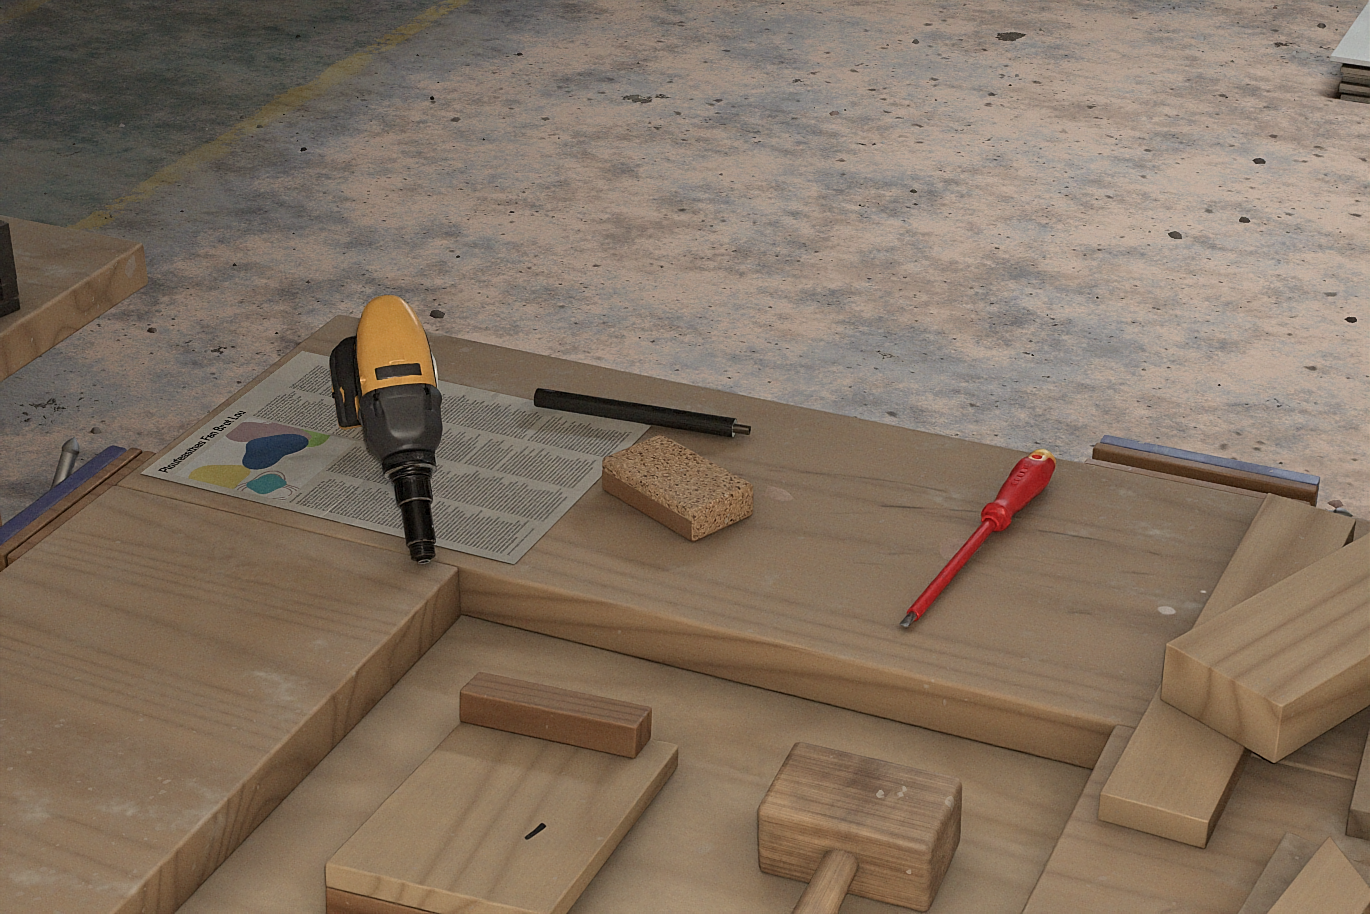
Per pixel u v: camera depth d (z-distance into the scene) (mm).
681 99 5012
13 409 3837
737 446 1982
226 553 1839
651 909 1546
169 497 1915
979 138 4819
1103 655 1715
